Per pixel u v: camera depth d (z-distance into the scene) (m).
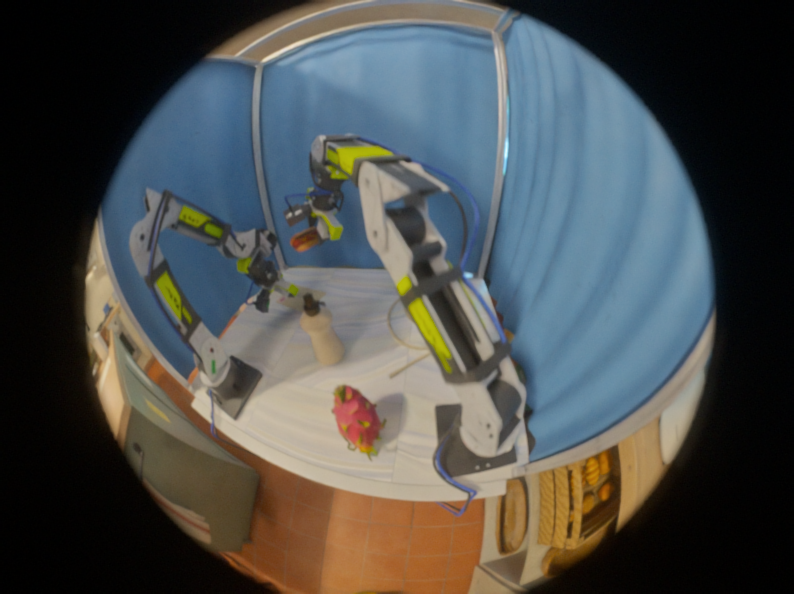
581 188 0.167
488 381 0.204
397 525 0.488
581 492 0.138
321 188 0.335
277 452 0.244
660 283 0.063
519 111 0.274
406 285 0.212
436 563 0.272
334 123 0.413
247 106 0.277
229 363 0.301
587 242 0.191
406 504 0.586
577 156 0.162
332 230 0.380
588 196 0.160
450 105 0.352
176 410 0.531
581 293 0.221
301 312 0.548
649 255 0.077
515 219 0.424
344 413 0.254
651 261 0.076
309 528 0.407
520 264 0.424
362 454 0.265
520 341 0.383
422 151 0.458
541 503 0.236
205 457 0.296
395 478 0.232
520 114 0.275
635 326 0.101
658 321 0.063
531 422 0.275
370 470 0.242
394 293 0.618
